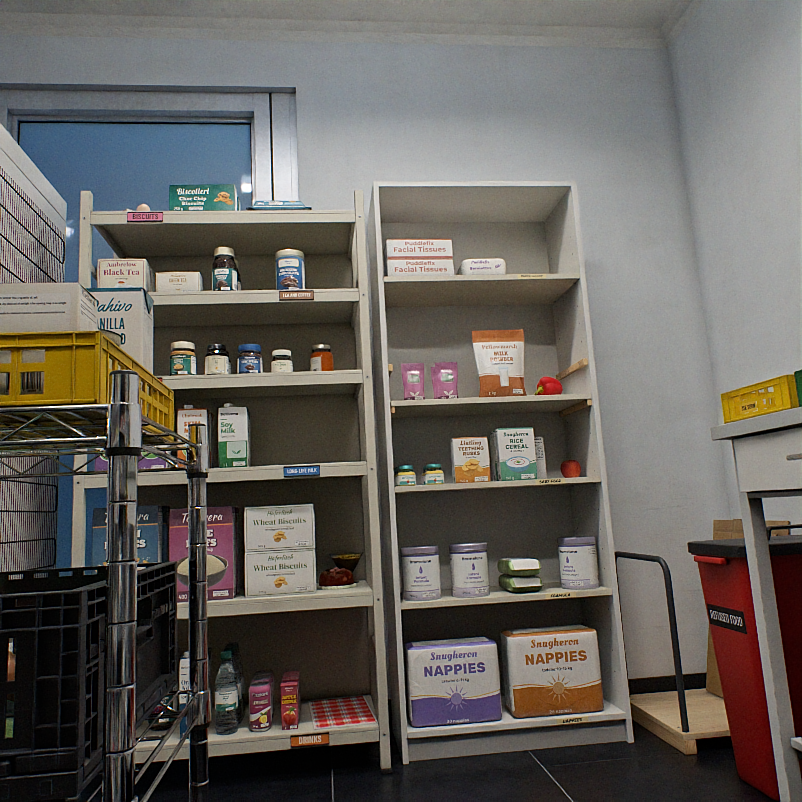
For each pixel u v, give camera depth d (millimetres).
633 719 2338
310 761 2115
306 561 2101
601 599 2297
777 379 1436
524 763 2004
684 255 2811
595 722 2145
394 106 2793
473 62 2865
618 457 2634
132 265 2202
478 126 2816
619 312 2738
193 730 906
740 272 2523
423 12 2753
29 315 665
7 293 667
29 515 2042
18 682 575
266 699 2025
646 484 2626
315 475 2107
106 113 2732
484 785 1862
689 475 2650
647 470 2636
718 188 2642
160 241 2414
